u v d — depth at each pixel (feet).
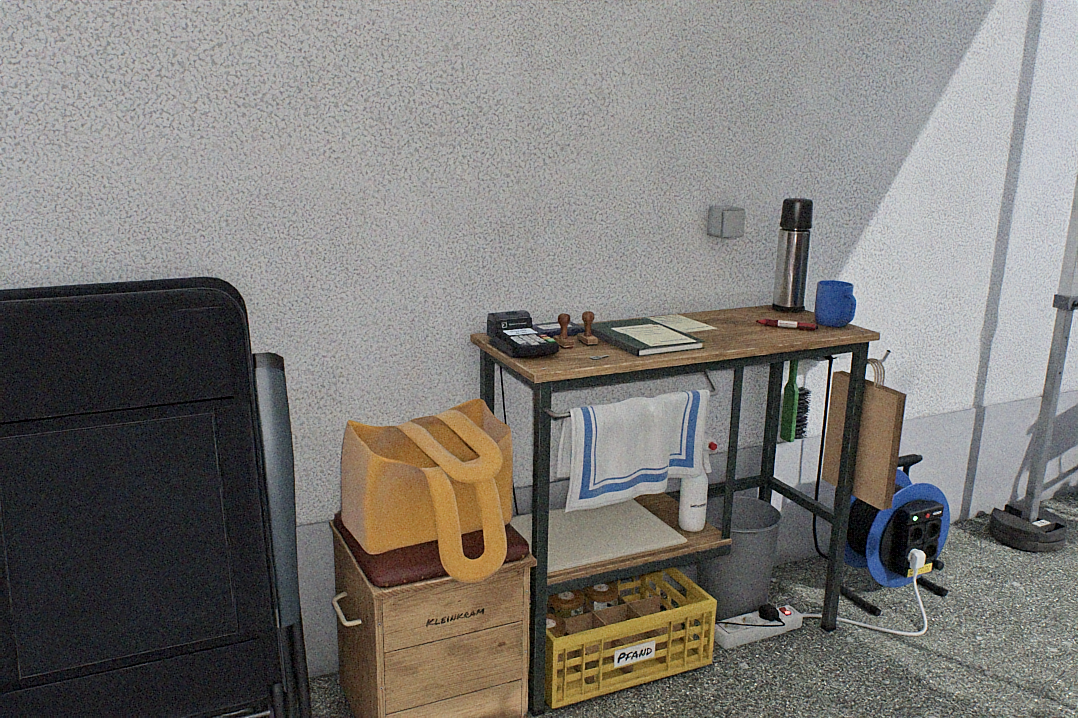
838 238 7.845
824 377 8.174
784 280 7.280
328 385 6.272
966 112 8.108
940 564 7.841
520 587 5.801
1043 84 8.425
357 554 5.619
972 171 8.316
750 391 7.854
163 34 5.328
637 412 5.844
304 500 6.404
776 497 8.244
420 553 5.575
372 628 5.500
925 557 7.725
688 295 7.338
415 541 5.670
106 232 5.461
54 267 5.390
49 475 4.982
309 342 6.143
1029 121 8.466
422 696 5.694
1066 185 8.894
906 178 8.002
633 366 5.925
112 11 5.191
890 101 7.716
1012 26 8.088
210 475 5.320
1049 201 8.847
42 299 5.027
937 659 7.070
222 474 5.358
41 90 5.141
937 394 8.850
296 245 5.949
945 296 8.565
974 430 9.161
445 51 6.043
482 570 5.441
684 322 6.966
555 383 5.770
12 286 5.322
